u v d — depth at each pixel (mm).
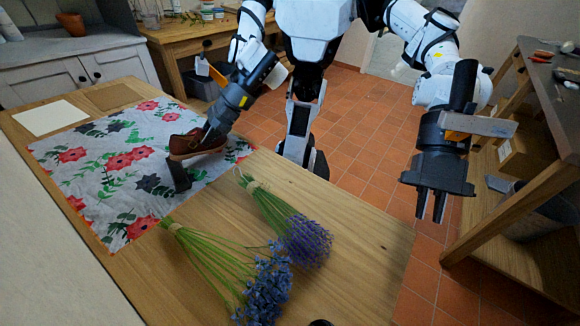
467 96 367
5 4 1200
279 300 357
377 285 424
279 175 620
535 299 1192
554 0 2071
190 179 588
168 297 387
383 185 1739
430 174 399
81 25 1306
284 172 630
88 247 449
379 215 543
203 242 397
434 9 550
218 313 375
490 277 1264
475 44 2547
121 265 421
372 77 3387
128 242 453
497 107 2134
